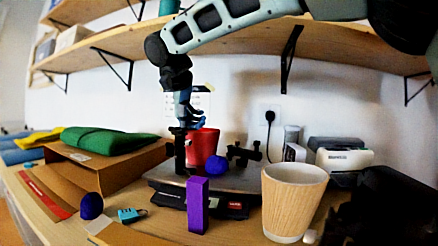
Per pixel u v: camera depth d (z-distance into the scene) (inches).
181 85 14.31
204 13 8.96
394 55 13.68
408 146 20.07
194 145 17.29
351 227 3.77
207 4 8.02
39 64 20.25
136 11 28.27
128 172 14.47
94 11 26.64
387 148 21.24
